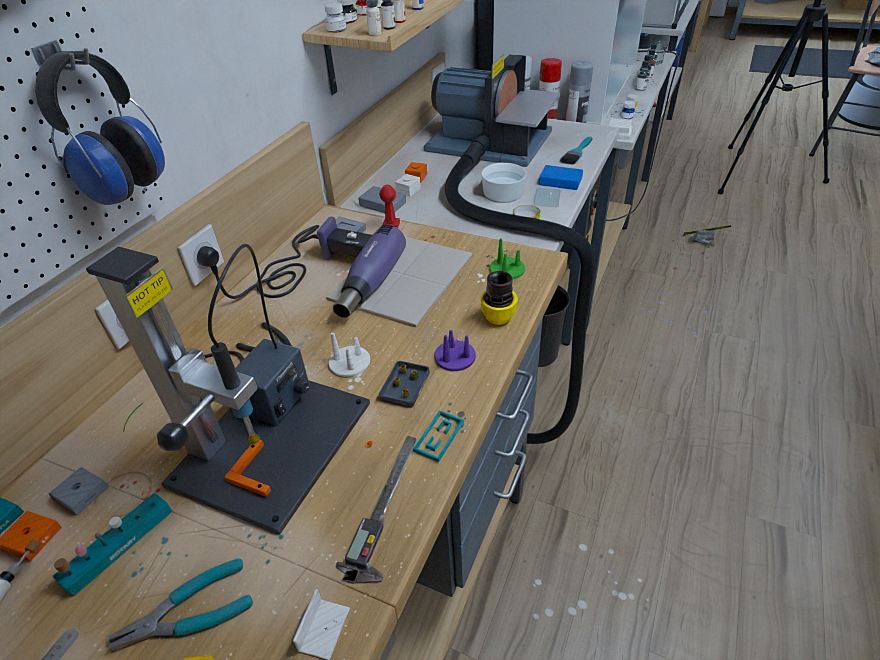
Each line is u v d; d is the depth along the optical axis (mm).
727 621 1589
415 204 1532
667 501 1851
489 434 1129
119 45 917
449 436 929
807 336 2361
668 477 1913
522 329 1105
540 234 1390
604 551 1739
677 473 1923
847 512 1807
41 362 896
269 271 1271
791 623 1582
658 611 1612
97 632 736
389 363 1053
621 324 2454
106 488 883
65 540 828
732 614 1602
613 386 2206
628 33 2275
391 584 761
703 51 4759
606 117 2017
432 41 1841
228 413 967
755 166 3375
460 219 1471
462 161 1564
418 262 1261
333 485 872
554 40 1866
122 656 714
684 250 2817
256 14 1154
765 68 4418
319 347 1091
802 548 1729
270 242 1312
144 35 950
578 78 1827
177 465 896
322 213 1439
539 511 1840
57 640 731
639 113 2029
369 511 839
